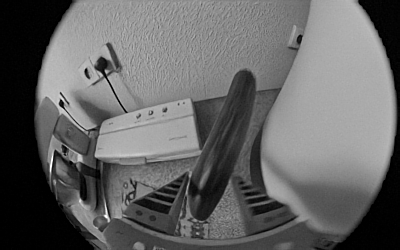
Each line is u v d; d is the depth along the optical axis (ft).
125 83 0.775
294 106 0.282
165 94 1.055
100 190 0.473
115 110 0.964
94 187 0.425
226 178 0.269
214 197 0.242
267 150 0.450
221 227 0.489
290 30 0.688
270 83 1.307
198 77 1.004
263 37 0.764
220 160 0.268
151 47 0.631
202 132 1.010
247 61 0.969
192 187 0.255
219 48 0.806
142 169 0.757
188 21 0.560
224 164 0.268
